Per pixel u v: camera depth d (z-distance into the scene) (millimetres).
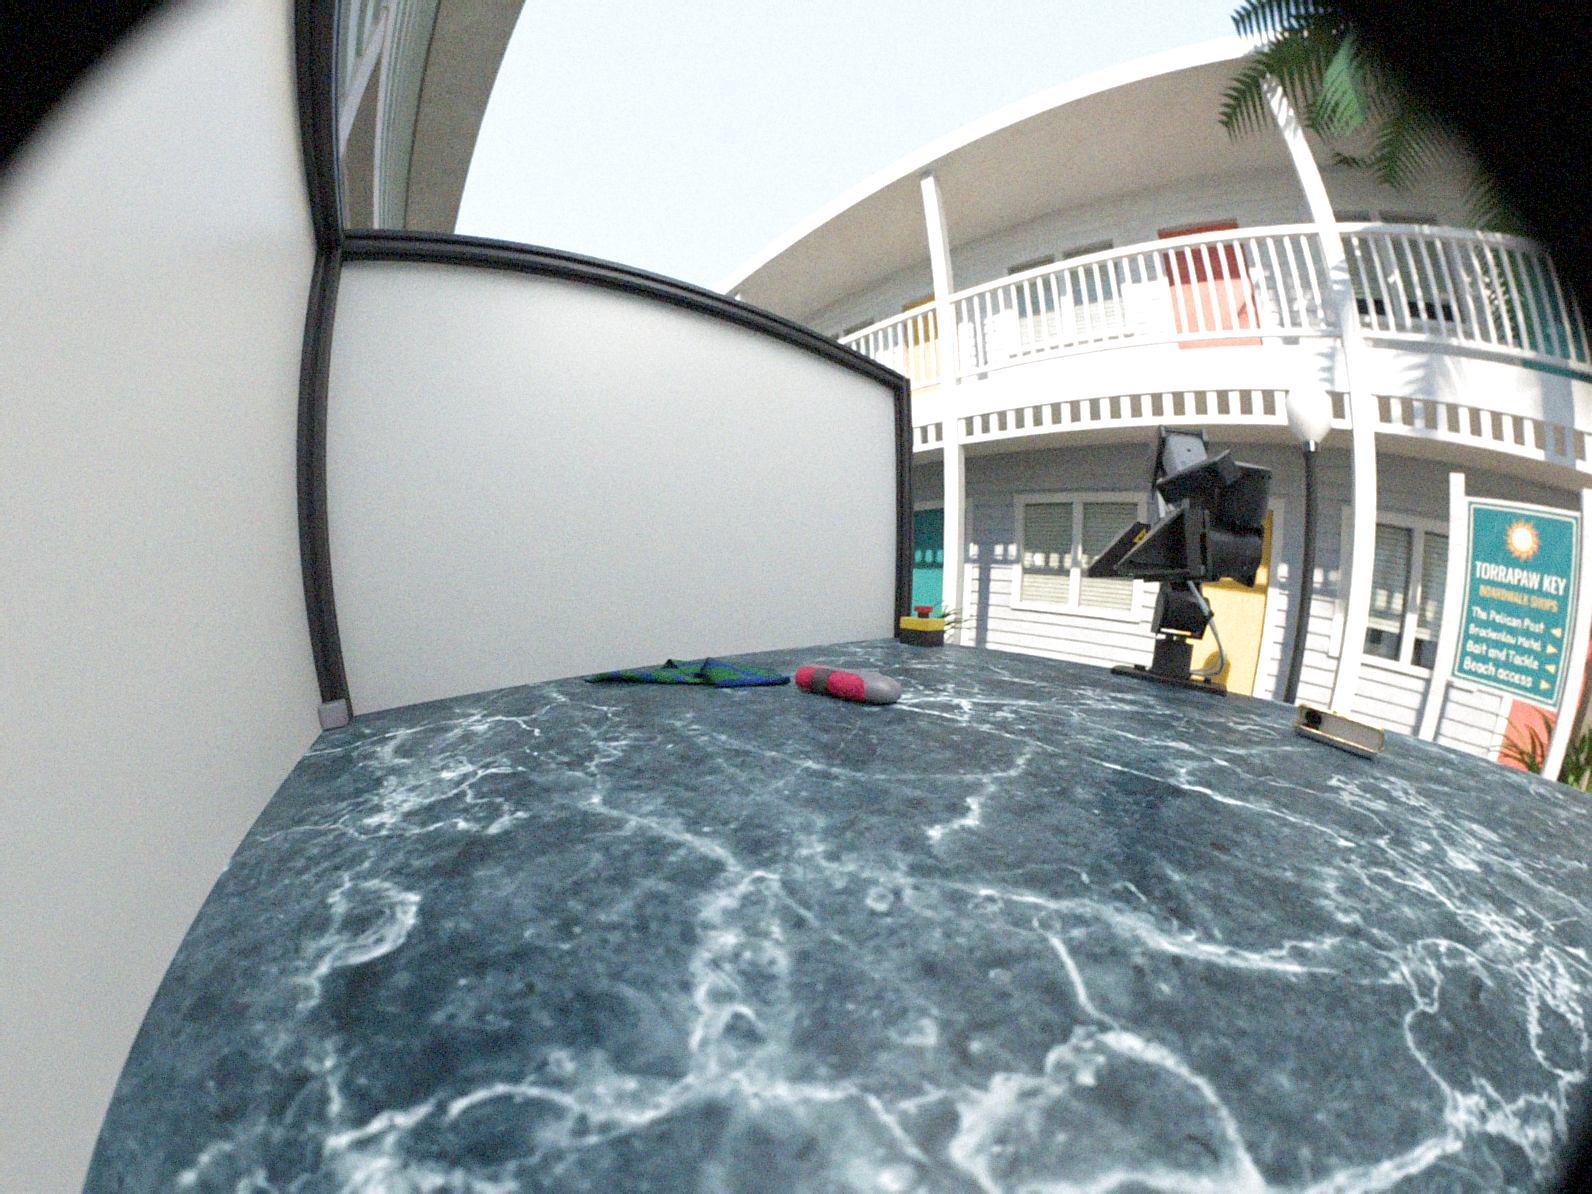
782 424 727
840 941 144
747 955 139
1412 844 121
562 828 219
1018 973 122
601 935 147
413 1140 70
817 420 769
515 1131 79
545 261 410
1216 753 286
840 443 815
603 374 533
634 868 187
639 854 198
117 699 90
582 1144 78
